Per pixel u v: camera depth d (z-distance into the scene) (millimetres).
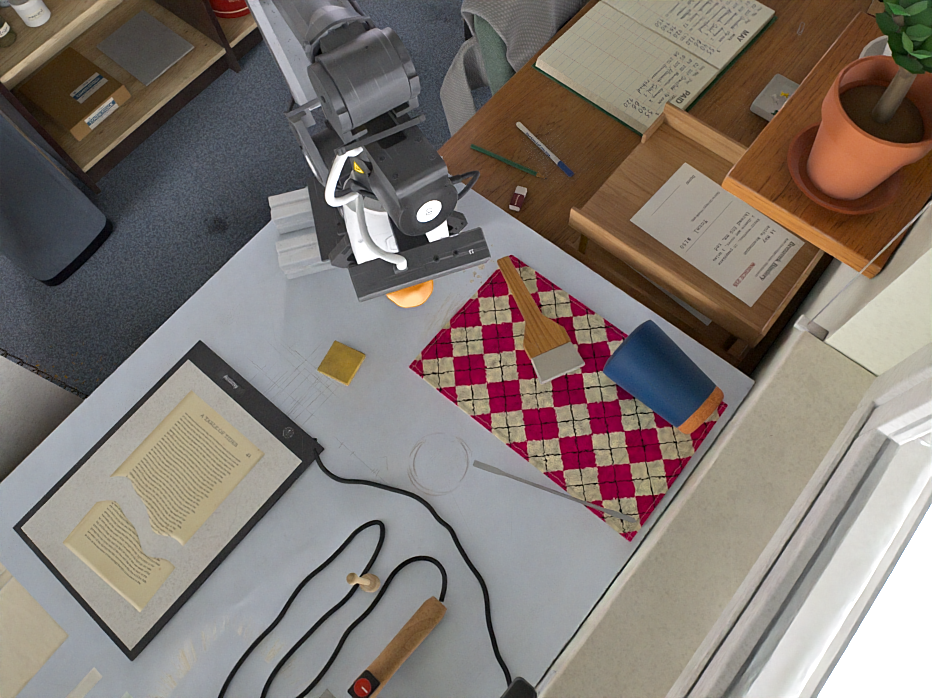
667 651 495
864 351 553
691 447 835
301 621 785
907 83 466
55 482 856
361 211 605
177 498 837
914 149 476
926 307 471
